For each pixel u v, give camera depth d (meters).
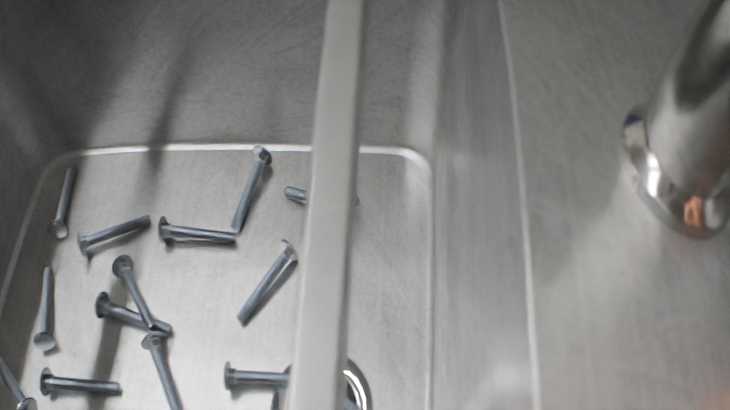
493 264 0.242
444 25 0.402
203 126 0.524
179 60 0.461
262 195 0.518
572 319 0.180
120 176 0.536
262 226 0.506
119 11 0.412
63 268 0.504
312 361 0.181
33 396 0.461
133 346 0.472
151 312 0.482
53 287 0.497
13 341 0.481
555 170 0.200
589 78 0.217
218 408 0.449
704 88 0.151
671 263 0.186
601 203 0.195
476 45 0.302
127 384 0.460
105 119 0.517
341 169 0.207
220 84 0.483
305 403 0.176
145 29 0.431
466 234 0.318
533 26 0.229
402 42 0.436
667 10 0.234
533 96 0.213
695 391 0.169
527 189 0.198
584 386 0.172
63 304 0.490
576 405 0.170
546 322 0.180
